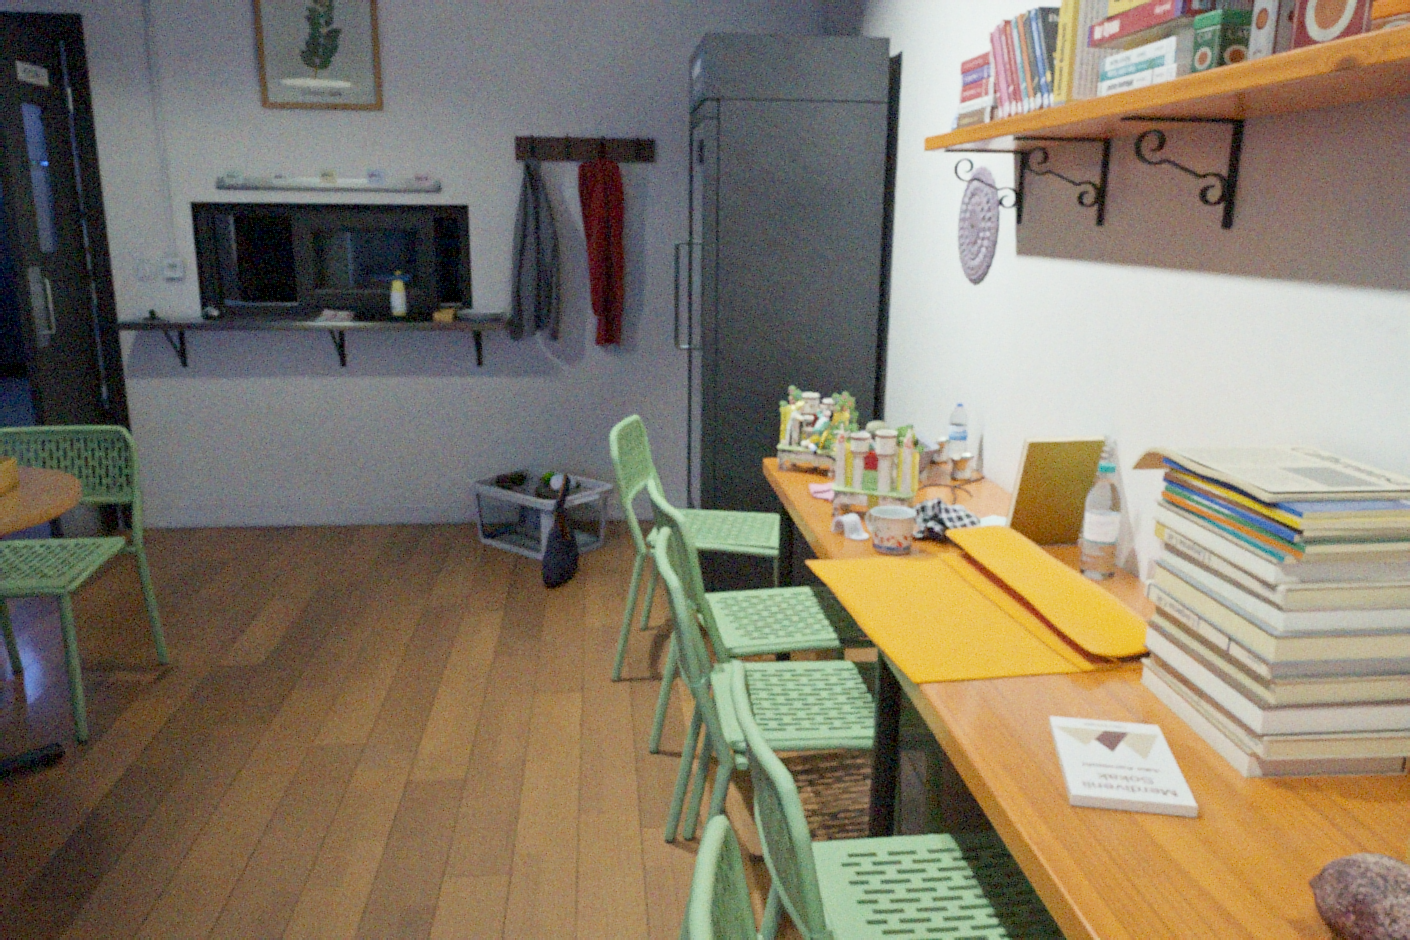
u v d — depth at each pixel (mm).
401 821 2568
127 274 4644
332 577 4278
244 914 2223
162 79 4477
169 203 4579
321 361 4811
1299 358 1557
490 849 2459
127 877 2342
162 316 4699
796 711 2154
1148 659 1564
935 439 2989
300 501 4950
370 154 4625
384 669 3421
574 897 2289
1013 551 2021
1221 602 1342
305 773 2783
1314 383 1525
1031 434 2524
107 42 4424
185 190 4587
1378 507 1223
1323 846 1161
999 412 2723
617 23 4598
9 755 2859
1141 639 1633
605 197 4657
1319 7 1229
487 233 4750
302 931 2172
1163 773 1280
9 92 4003
